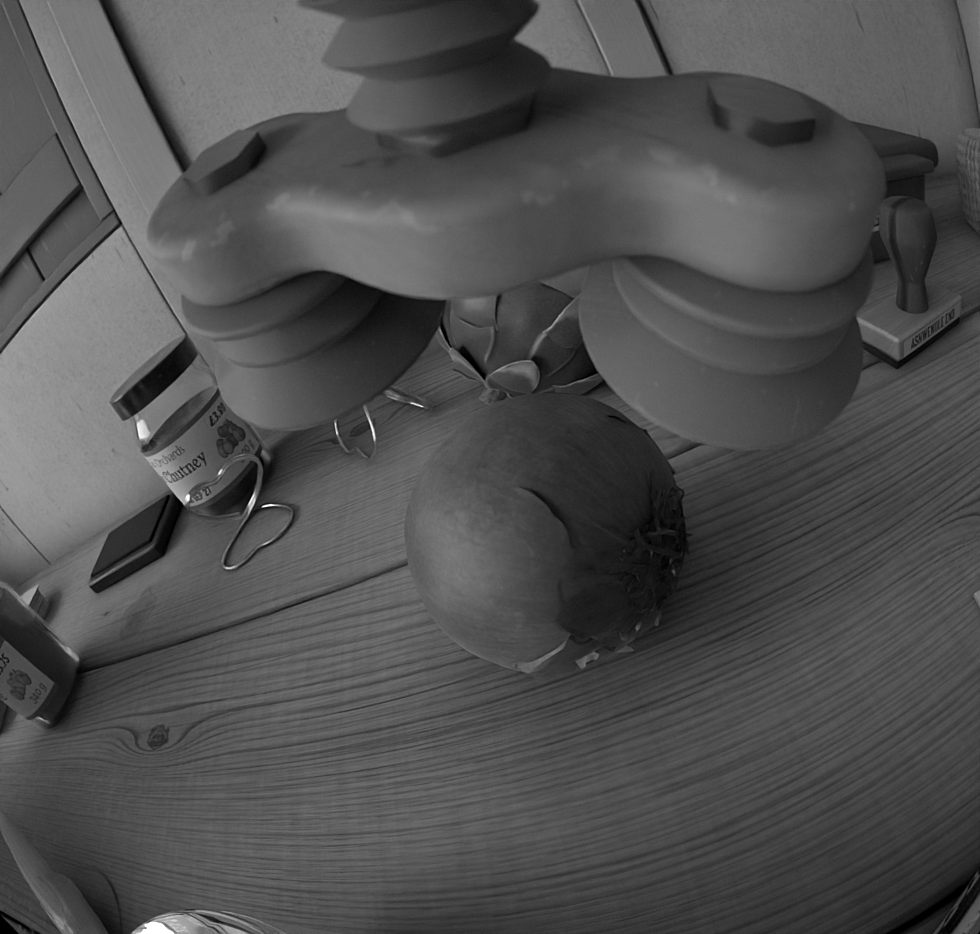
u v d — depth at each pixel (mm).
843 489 156
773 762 105
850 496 152
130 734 193
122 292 303
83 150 236
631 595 117
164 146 247
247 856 129
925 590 115
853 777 90
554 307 209
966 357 165
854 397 183
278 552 260
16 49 186
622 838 106
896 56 246
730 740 115
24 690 197
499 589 112
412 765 145
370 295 53
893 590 121
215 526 311
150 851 135
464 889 107
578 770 126
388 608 202
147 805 156
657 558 117
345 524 255
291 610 222
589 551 111
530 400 132
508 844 115
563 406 129
